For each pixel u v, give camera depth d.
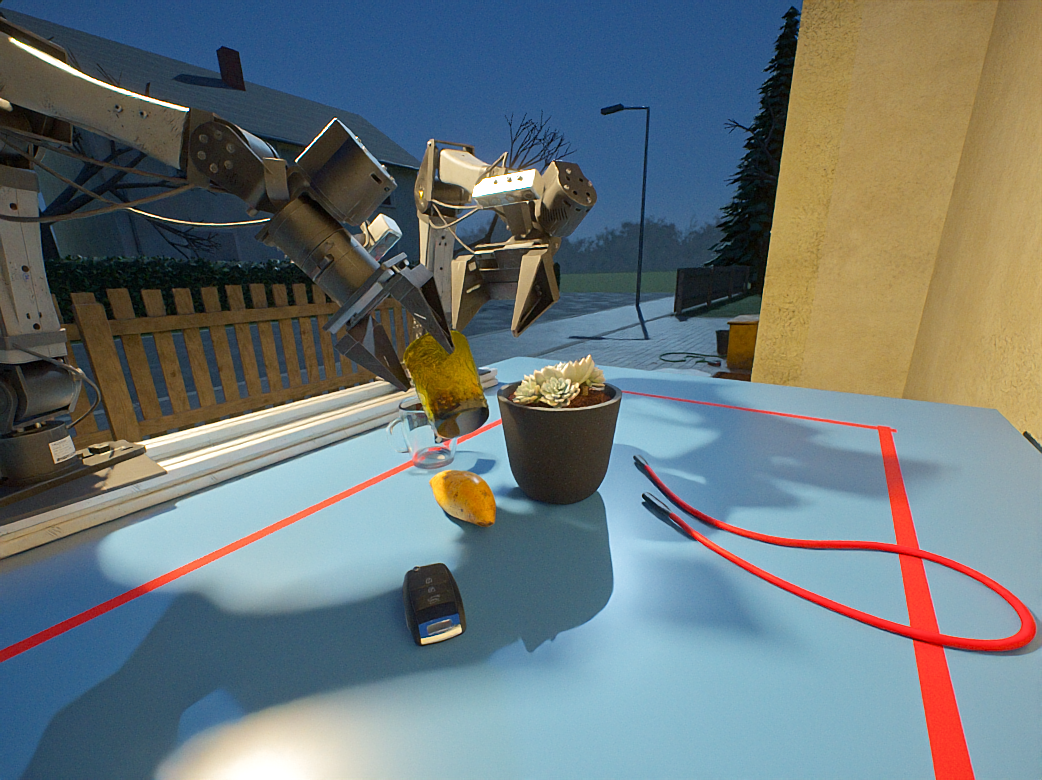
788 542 0.426
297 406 0.804
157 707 0.286
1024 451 0.621
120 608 0.374
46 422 0.516
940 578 0.380
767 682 0.290
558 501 0.506
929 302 1.862
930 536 0.437
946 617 0.338
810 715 0.268
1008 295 1.011
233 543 0.461
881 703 0.274
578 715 0.272
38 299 0.463
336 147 0.398
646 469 0.586
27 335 0.452
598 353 5.222
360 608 0.366
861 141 1.951
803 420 0.770
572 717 0.271
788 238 2.197
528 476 0.499
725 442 0.684
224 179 0.395
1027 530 0.442
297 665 0.314
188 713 0.281
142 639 0.341
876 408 0.820
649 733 0.261
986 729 0.257
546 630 0.337
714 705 0.276
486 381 1.045
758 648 0.316
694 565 0.406
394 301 3.237
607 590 0.377
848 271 2.090
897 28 1.803
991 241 1.203
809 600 0.358
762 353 2.395
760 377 2.430
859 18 1.860
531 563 0.415
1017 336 0.921
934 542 0.428
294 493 0.564
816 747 0.250
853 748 0.249
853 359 2.162
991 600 0.354
